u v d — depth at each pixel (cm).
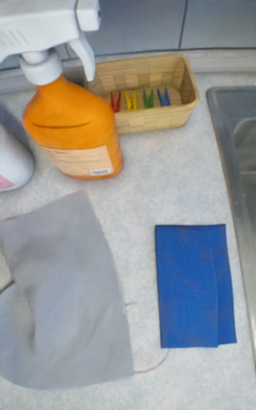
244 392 30.3
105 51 39.9
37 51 16.7
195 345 31.7
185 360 31.6
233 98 43.1
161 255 34.8
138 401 30.1
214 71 44.5
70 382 30.5
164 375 31.1
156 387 30.6
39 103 22.2
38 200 38.0
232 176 38.7
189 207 37.7
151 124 38.7
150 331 32.8
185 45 40.2
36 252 33.6
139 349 32.1
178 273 34.5
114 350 31.9
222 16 34.9
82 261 35.1
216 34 38.2
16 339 32.0
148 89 43.3
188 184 38.7
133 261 35.5
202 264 34.8
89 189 38.5
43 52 17.1
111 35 36.9
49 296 31.4
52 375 30.7
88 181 38.8
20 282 32.2
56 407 29.8
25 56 16.9
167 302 33.3
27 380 29.8
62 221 36.8
